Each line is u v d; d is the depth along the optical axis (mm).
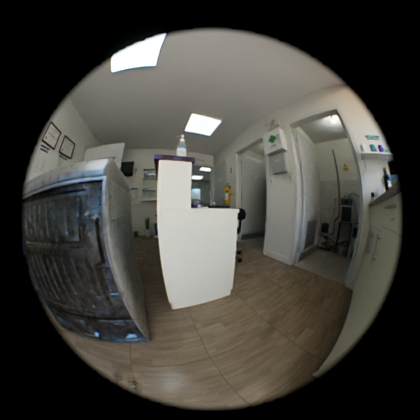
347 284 497
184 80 727
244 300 806
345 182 1243
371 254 209
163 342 381
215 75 668
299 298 680
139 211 2765
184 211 670
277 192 1521
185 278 711
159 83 687
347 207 1091
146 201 2820
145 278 1041
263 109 1241
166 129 1892
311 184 1288
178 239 671
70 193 182
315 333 276
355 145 337
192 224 698
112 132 1414
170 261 661
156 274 1156
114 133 1478
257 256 1712
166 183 609
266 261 1513
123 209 516
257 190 2674
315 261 1251
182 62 400
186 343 406
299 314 511
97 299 236
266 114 1350
